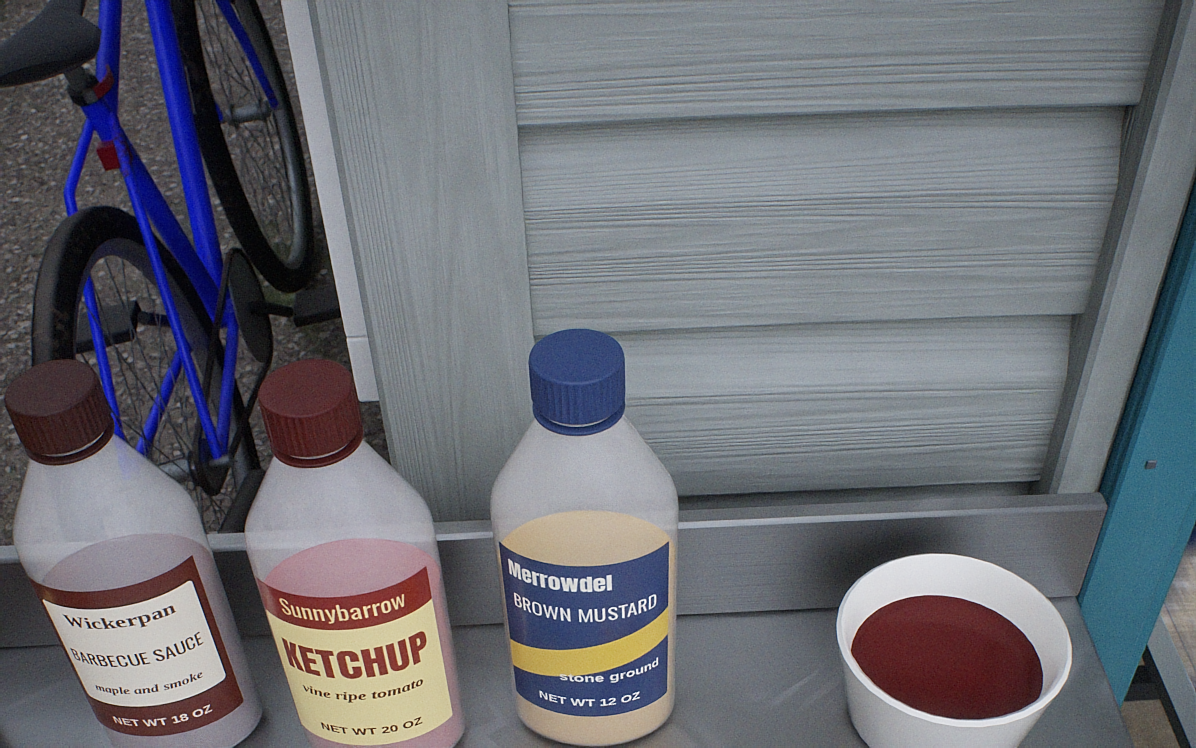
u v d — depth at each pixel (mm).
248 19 2456
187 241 1793
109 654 517
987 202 544
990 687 547
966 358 609
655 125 529
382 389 595
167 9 1891
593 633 515
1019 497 585
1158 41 490
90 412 451
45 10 1487
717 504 680
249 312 1928
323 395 440
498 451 623
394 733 543
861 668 558
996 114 527
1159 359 569
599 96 507
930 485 661
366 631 497
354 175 516
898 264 565
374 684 519
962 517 581
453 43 478
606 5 481
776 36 490
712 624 620
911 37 491
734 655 606
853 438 637
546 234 551
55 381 453
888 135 532
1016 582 562
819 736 571
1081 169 536
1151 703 1717
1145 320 568
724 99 509
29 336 2451
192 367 1581
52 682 612
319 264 2577
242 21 2384
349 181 518
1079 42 493
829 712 580
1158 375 574
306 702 536
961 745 522
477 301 561
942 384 614
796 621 619
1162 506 633
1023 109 526
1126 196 530
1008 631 569
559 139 532
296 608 490
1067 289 576
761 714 581
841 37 491
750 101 509
